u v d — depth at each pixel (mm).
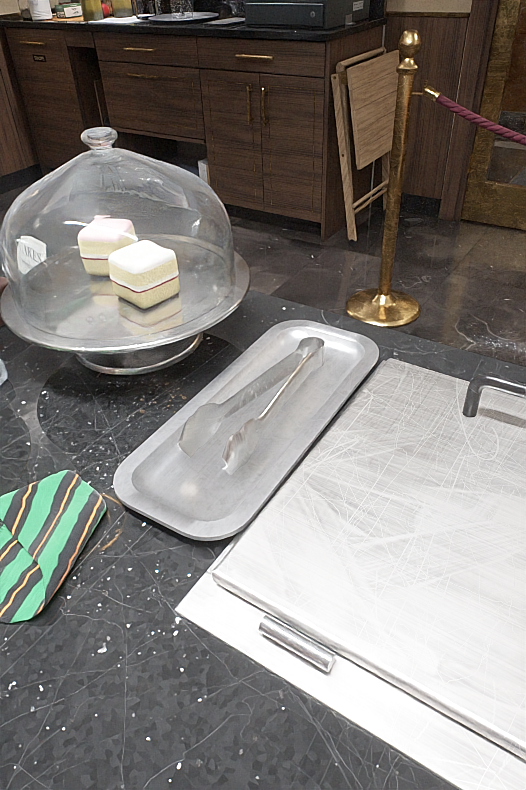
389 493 401
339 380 520
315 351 522
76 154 3579
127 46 2954
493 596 337
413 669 305
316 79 2513
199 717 305
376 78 2612
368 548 366
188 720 304
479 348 2145
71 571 379
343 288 2546
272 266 2742
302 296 2504
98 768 288
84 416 503
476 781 275
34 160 3811
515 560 355
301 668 320
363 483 410
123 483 420
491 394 482
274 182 2906
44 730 303
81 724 305
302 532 378
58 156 3678
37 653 336
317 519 386
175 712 308
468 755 284
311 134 2661
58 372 557
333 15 2440
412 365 518
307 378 527
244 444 422
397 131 1954
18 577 374
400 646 316
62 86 3343
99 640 341
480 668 305
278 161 2830
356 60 2551
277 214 3072
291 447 443
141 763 289
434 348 564
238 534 394
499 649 312
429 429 451
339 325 604
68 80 3293
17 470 454
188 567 378
